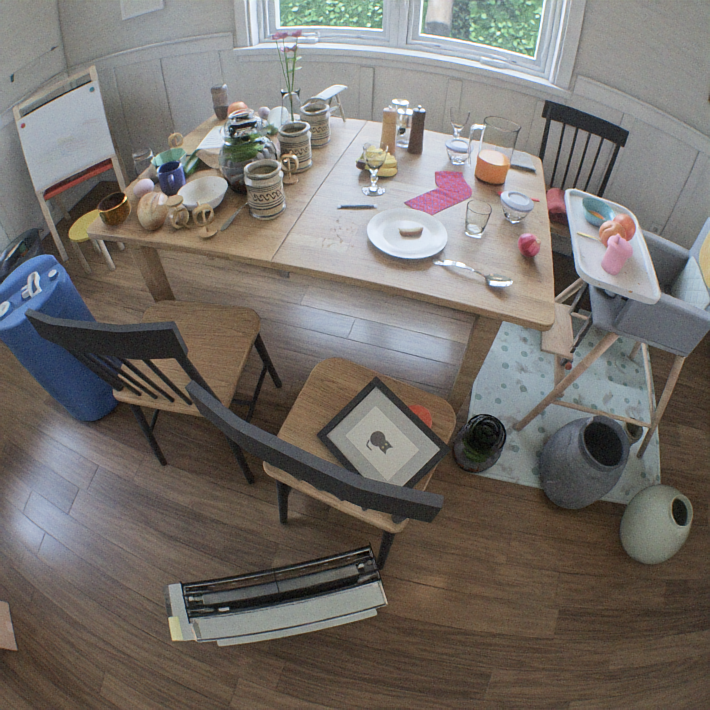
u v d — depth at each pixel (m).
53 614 1.051
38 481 1.366
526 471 1.479
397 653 1.111
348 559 1.224
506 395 1.670
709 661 0.865
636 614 1.108
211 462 1.483
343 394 1.133
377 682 1.050
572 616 1.145
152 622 1.116
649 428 1.372
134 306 1.920
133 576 1.206
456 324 1.880
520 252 1.035
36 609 1.043
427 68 1.604
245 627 1.000
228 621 1.006
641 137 1.481
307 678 1.053
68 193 2.421
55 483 1.373
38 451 1.445
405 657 1.102
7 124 1.579
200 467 1.469
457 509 1.402
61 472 1.404
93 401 1.461
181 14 1.538
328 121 1.295
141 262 1.281
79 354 0.914
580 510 1.380
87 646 1.008
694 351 1.834
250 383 1.684
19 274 1.142
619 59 1.219
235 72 1.836
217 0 1.463
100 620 1.084
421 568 1.282
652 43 1.057
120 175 2.051
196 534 1.322
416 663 1.089
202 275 2.040
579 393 1.677
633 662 0.986
